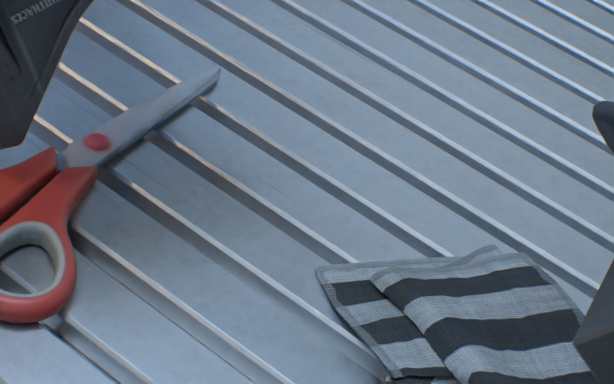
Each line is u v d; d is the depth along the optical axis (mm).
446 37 658
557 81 655
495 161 570
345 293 466
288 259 477
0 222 451
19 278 434
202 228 480
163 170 504
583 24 716
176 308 445
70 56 557
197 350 426
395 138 566
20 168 467
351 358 454
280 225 503
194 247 484
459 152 573
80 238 464
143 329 428
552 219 542
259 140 544
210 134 533
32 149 495
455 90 615
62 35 406
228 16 629
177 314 446
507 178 563
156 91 550
